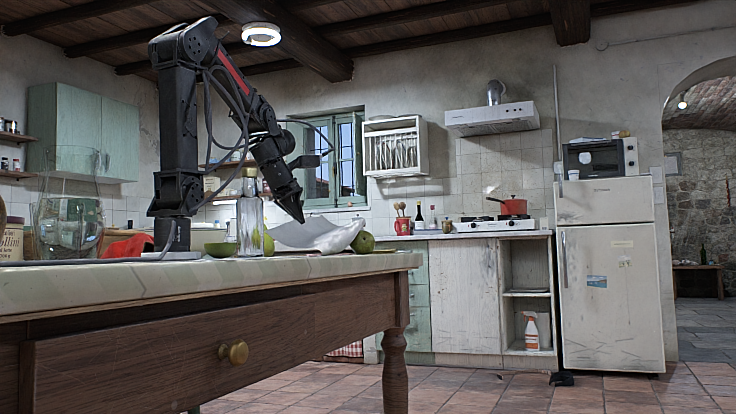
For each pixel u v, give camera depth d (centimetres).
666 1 374.0
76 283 48.9
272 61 486.3
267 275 77.5
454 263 369.8
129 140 460.8
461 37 425.7
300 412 275.5
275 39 361.2
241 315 75.4
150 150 523.7
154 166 527.3
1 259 106.2
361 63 468.5
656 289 321.5
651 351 320.4
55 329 51.8
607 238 332.9
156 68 99.8
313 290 99.4
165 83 99.5
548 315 369.8
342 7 383.5
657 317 320.4
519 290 361.2
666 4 375.6
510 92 420.8
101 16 386.8
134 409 57.3
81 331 53.5
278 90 497.1
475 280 364.0
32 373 47.5
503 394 299.4
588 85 400.4
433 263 375.1
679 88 402.3
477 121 383.0
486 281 361.3
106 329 54.7
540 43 414.7
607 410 263.8
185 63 99.4
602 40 395.6
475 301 363.1
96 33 414.8
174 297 60.9
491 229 370.1
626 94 390.4
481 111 382.4
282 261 81.4
